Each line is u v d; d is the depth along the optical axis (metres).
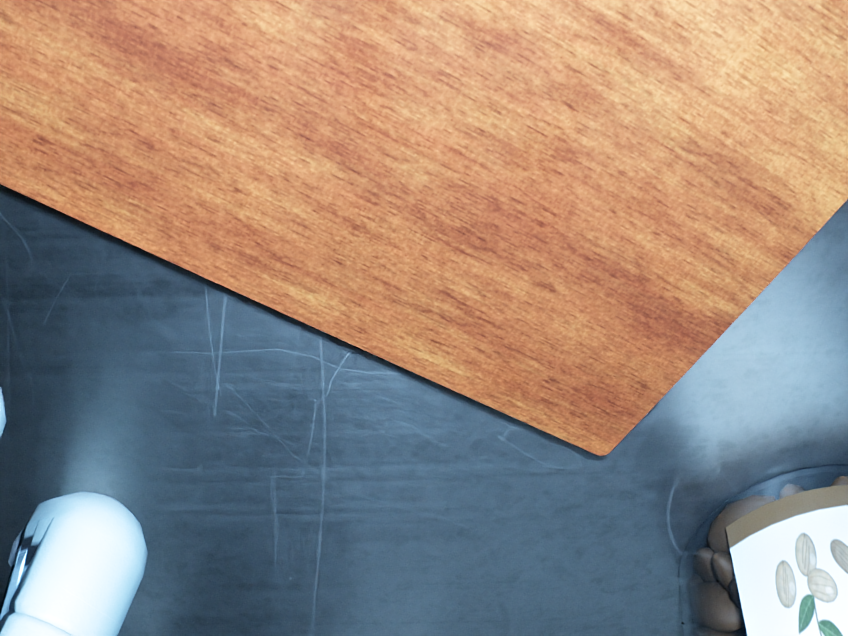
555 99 0.199
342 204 0.212
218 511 0.282
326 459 0.271
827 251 0.233
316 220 0.215
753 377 0.255
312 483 0.276
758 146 0.204
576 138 0.204
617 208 0.213
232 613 0.309
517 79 0.196
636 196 0.211
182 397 0.258
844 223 0.228
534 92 0.198
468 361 0.237
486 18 0.189
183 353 0.250
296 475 0.274
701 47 0.192
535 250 0.219
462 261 0.221
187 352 0.250
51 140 0.203
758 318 0.244
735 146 0.204
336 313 0.229
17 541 0.125
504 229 0.216
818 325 0.245
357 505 0.281
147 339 0.247
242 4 0.187
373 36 0.191
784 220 0.215
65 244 0.231
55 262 0.234
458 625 0.312
